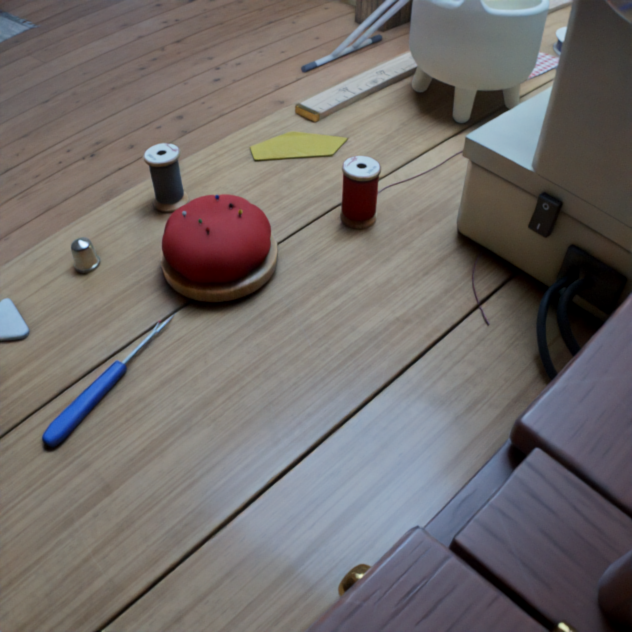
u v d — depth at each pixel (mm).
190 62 2067
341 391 367
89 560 313
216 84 1970
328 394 366
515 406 361
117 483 337
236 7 2344
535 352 382
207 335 391
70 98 1963
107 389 365
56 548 316
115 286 415
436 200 460
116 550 316
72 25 2324
